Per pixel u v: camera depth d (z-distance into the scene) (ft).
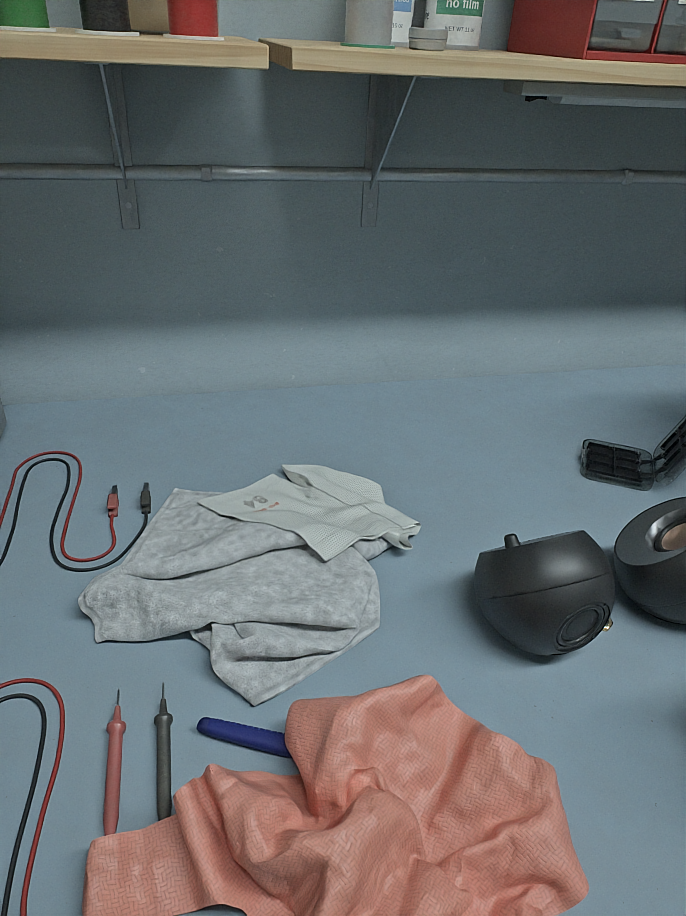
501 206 3.157
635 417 3.303
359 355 3.420
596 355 3.756
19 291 2.881
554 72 2.104
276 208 2.932
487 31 2.737
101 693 1.818
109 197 2.759
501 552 1.916
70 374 3.133
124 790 1.595
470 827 1.488
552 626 1.818
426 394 3.400
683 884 1.478
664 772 1.703
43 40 1.772
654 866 1.508
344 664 1.941
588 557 1.849
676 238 3.462
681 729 1.812
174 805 1.435
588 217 3.287
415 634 2.050
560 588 1.803
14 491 2.554
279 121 2.746
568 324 3.602
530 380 3.598
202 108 2.659
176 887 1.399
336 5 2.570
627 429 3.197
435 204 3.081
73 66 2.490
